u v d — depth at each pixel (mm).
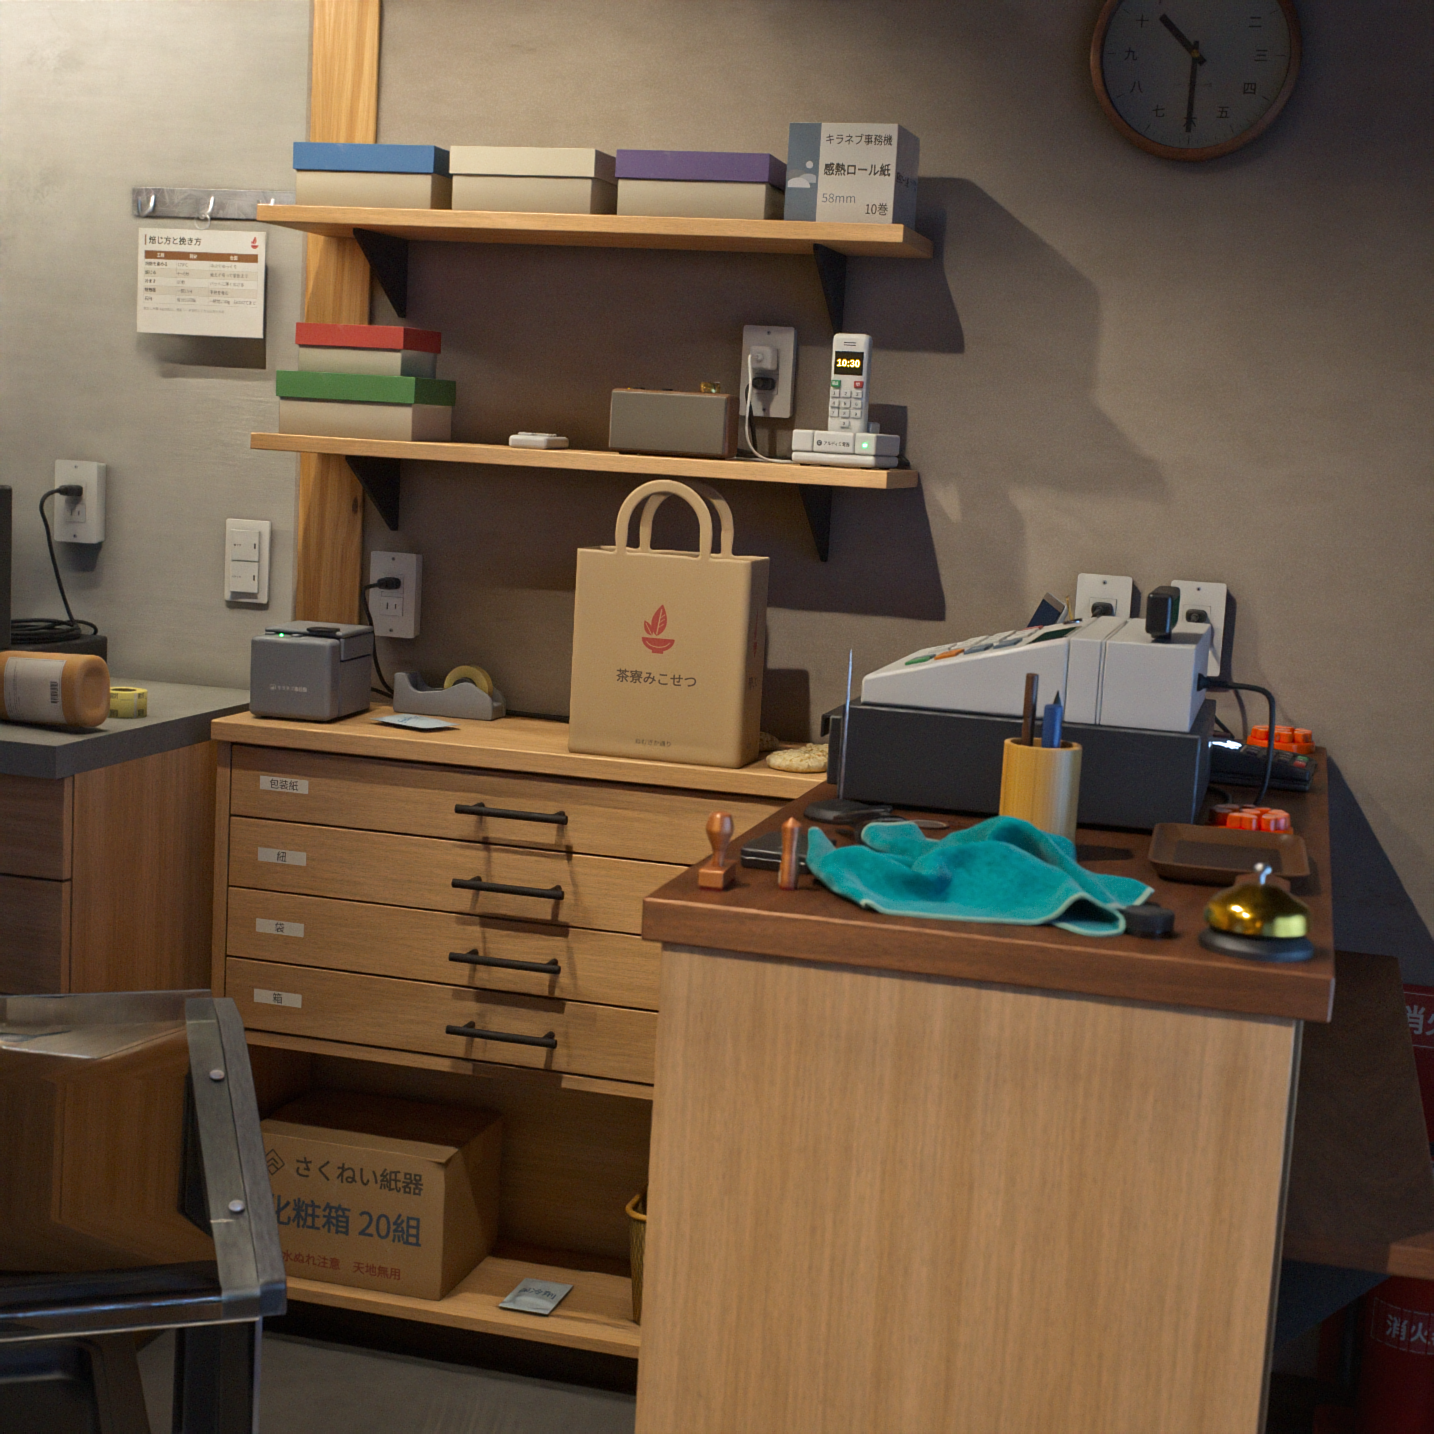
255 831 2888
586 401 3001
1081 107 2782
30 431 3235
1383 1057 2203
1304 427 2755
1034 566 2864
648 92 2929
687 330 2952
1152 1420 1618
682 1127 1691
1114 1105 1599
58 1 3143
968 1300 1645
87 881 2682
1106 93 2738
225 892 2910
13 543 3264
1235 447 2780
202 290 3096
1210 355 2775
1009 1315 1638
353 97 3034
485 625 3078
